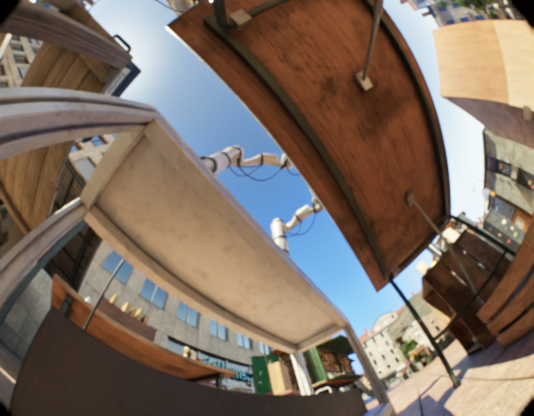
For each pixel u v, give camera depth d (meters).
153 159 0.333
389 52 0.382
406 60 0.374
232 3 0.283
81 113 0.099
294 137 0.489
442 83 0.455
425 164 0.591
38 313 2.017
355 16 0.320
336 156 0.529
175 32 0.302
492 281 0.414
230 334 9.175
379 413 0.215
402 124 0.506
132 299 5.887
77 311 0.681
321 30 0.349
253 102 0.433
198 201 0.389
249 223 0.388
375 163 0.558
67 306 0.569
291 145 0.498
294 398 0.180
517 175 1.252
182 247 0.431
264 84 0.414
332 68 0.409
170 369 1.079
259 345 10.280
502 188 1.856
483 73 0.214
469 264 0.590
